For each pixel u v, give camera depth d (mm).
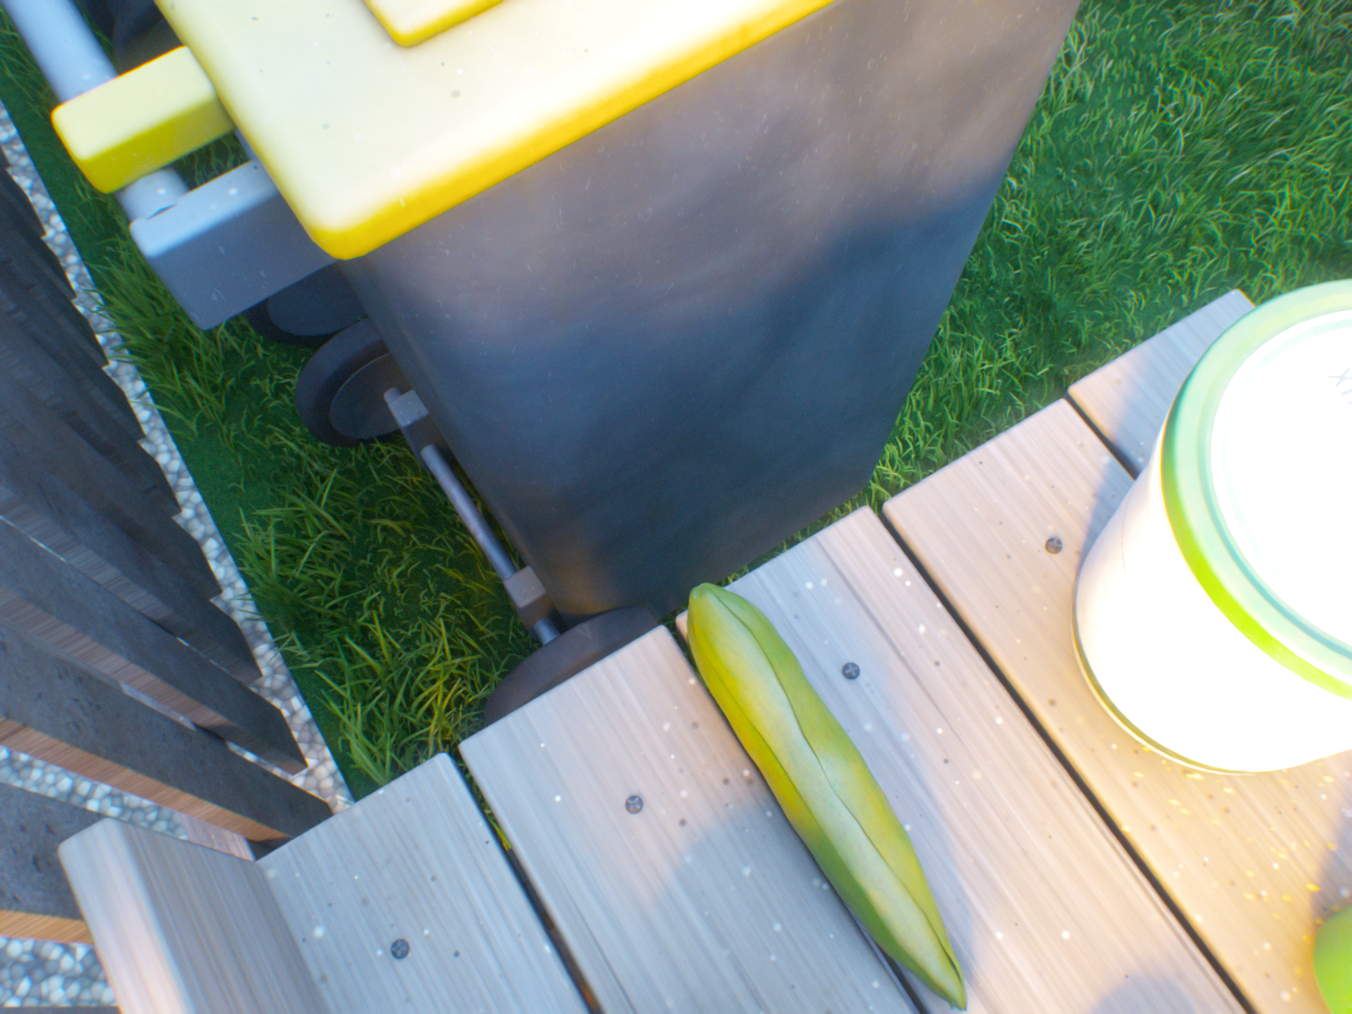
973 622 482
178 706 950
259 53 473
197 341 1475
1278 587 327
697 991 433
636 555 1064
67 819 606
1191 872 442
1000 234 1492
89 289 1439
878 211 763
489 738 470
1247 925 435
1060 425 512
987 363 1407
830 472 1208
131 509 1108
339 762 1289
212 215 489
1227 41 1615
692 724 470
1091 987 429
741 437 967
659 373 774
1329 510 335
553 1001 433
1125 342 1451
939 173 769
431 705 1292
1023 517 497
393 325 725
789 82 582
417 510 1388
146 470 1270
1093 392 519
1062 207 1527
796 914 442
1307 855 443
